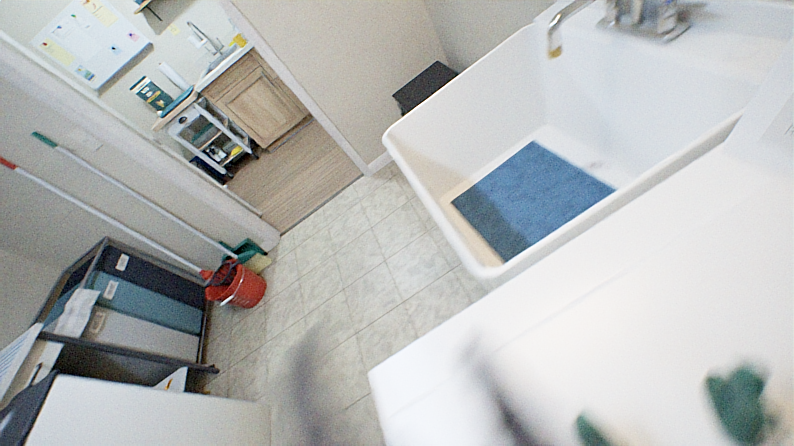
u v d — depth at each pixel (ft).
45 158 5.123
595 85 2.421
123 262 6.229
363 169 7.387
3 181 5.122
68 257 6.293
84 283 5.298
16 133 4.796
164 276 6.860
